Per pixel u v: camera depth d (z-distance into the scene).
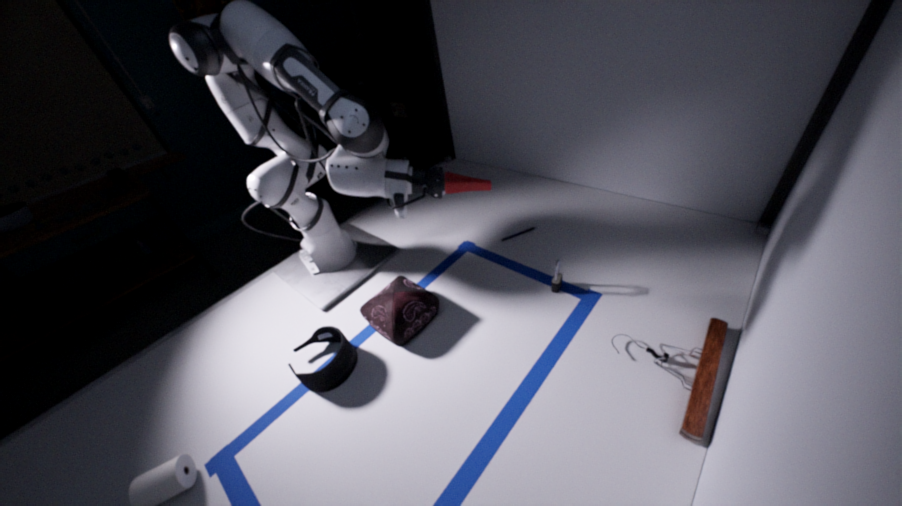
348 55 3.562
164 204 2.909
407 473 0.646
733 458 0.442
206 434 0.771
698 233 1.029
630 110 1.072
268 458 0.708
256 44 0.671
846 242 0.372
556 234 1.129
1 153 2.229
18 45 2.144
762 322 0.597
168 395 0.869
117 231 2.175
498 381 0.761
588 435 0.649
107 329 2.408
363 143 0.646
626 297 0.886
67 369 2.166
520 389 0.739
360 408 0.762
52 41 2.235
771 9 0.766
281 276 1.154
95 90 2.442
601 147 1.200
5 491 0.740
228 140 3.101
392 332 0.830
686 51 0.903
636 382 0.712
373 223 1.359
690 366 0.721
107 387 0.920
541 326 0.857
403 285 0.912
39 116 2.294
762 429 0.384
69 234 2.020
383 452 0.682
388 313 0.851
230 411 0.806
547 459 0.628
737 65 0.855
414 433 0.702
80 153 2.486
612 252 1.023
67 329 2.477
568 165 1.326
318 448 0.708
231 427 0.774
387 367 0.833
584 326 0.837
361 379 0.819
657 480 0.579
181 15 2.595
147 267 2.480
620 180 1.224
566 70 1.128
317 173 0.988
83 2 2.242
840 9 0.706
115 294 2.315
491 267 1.053
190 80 2.769
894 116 0.390
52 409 0.895
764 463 0.340
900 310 0.229
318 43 3.398
